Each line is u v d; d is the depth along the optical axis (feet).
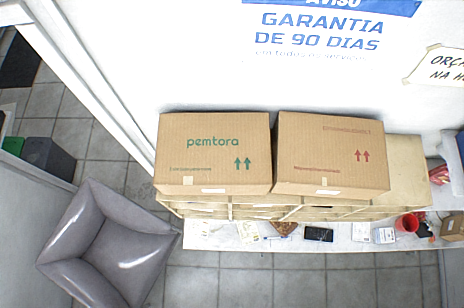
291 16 1.493
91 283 5.314
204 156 2.345
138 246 6.093
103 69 2.013
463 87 1.953
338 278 7.279
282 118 2.459
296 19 1.511
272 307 7.063
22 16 1.418
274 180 2.435
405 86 2.051
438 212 4.945
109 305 5.118
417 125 2.660
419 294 7.037
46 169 6.881
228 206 2.836
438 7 1.313
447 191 3.380
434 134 2.832
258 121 2.450
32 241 5.628
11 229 4.985
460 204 3.315
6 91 9.496
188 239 4.864
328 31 1.580
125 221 5.733
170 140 2.397
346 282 7.236
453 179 2.509
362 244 4.789
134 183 8.248
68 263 5.470
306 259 7.473
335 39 1.638
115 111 2.648
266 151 2.355
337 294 7.135
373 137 2.391
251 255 7.533
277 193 2.653
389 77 1.963
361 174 2.278
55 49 1.733
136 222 5.657
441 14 1.353
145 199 8.082
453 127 2.641
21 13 1.394
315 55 1.792
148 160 4.013
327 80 2.061
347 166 2.303
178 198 2.657
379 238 4.719
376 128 2.421
